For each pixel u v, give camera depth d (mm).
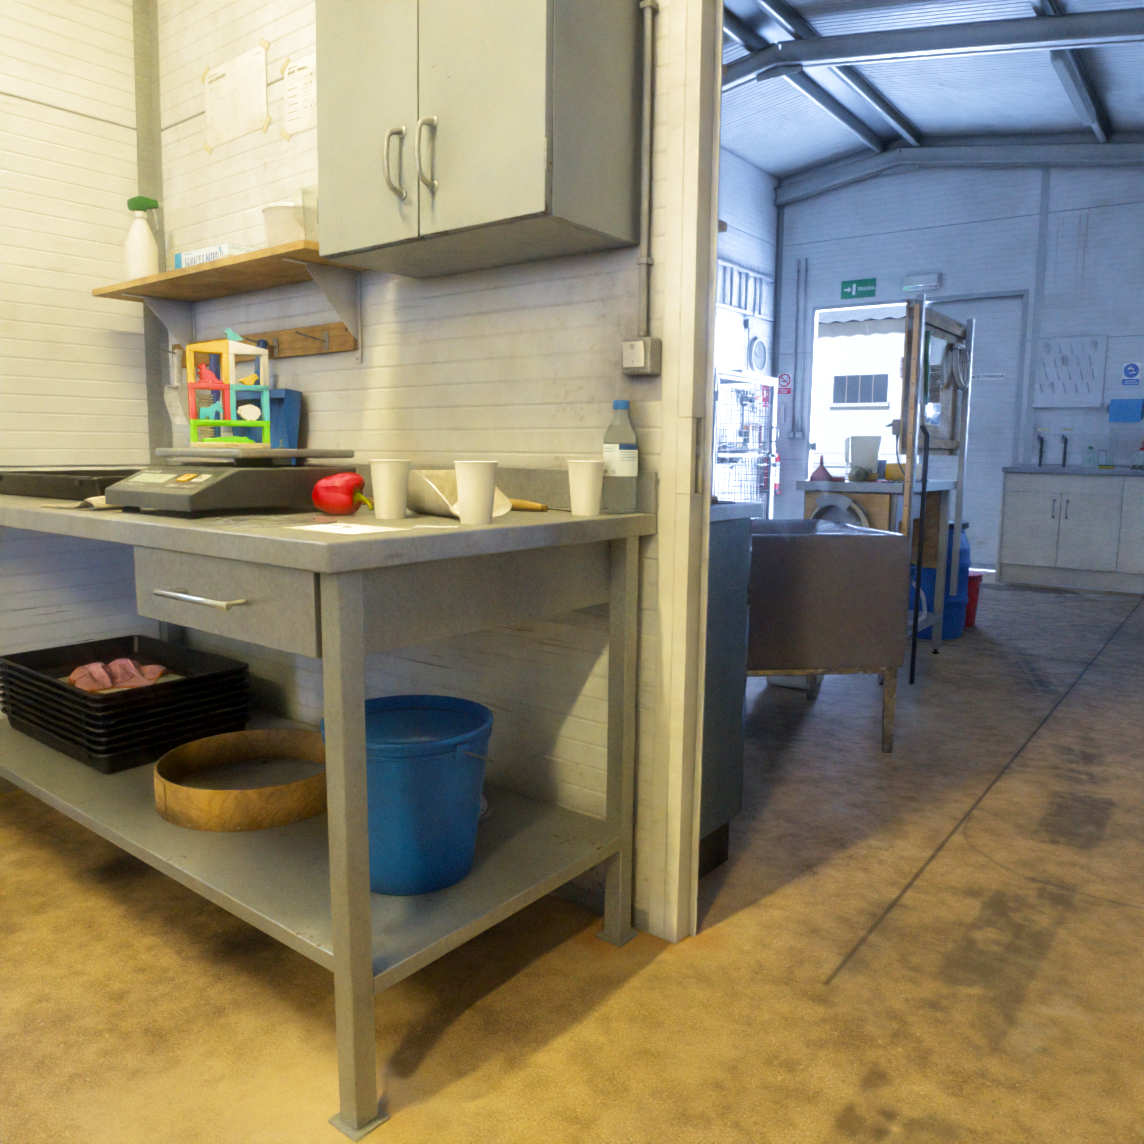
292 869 1590
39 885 1972
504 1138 1264
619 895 1772
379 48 1639
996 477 7530
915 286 7662
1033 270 7121
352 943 1226
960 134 7301
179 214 2608
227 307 2505
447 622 1373
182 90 2537
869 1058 1440
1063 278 6997
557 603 1585
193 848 1665
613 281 1712
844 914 1903
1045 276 7073
